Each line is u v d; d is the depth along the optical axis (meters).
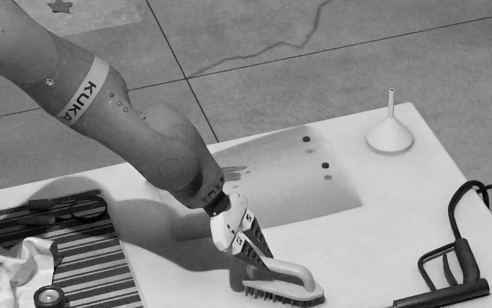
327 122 3.148
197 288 2.727
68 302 2.702
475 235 2.827
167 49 4.744
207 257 2.798
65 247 2.830
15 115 4.464
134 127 2.443
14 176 4.214
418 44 4.723
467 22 4.824
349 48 4.716
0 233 2.871
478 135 4.309
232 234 2.583
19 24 2.346
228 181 2.911
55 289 2.670
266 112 4.437
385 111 3.175
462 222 2.860
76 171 4.224
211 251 2.812
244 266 2.774
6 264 2.696
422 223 2.862
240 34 4.806
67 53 2.414
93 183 2.998
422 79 4.558
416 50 4.695
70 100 2.428
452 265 2.758
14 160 4.277
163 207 2.927
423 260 2.772
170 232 2.862
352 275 2.743
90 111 2.440
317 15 4.889
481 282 2.671
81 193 2.967
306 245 2.818
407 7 4.913
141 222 2.890
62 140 4.351
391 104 3.017
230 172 2.934
